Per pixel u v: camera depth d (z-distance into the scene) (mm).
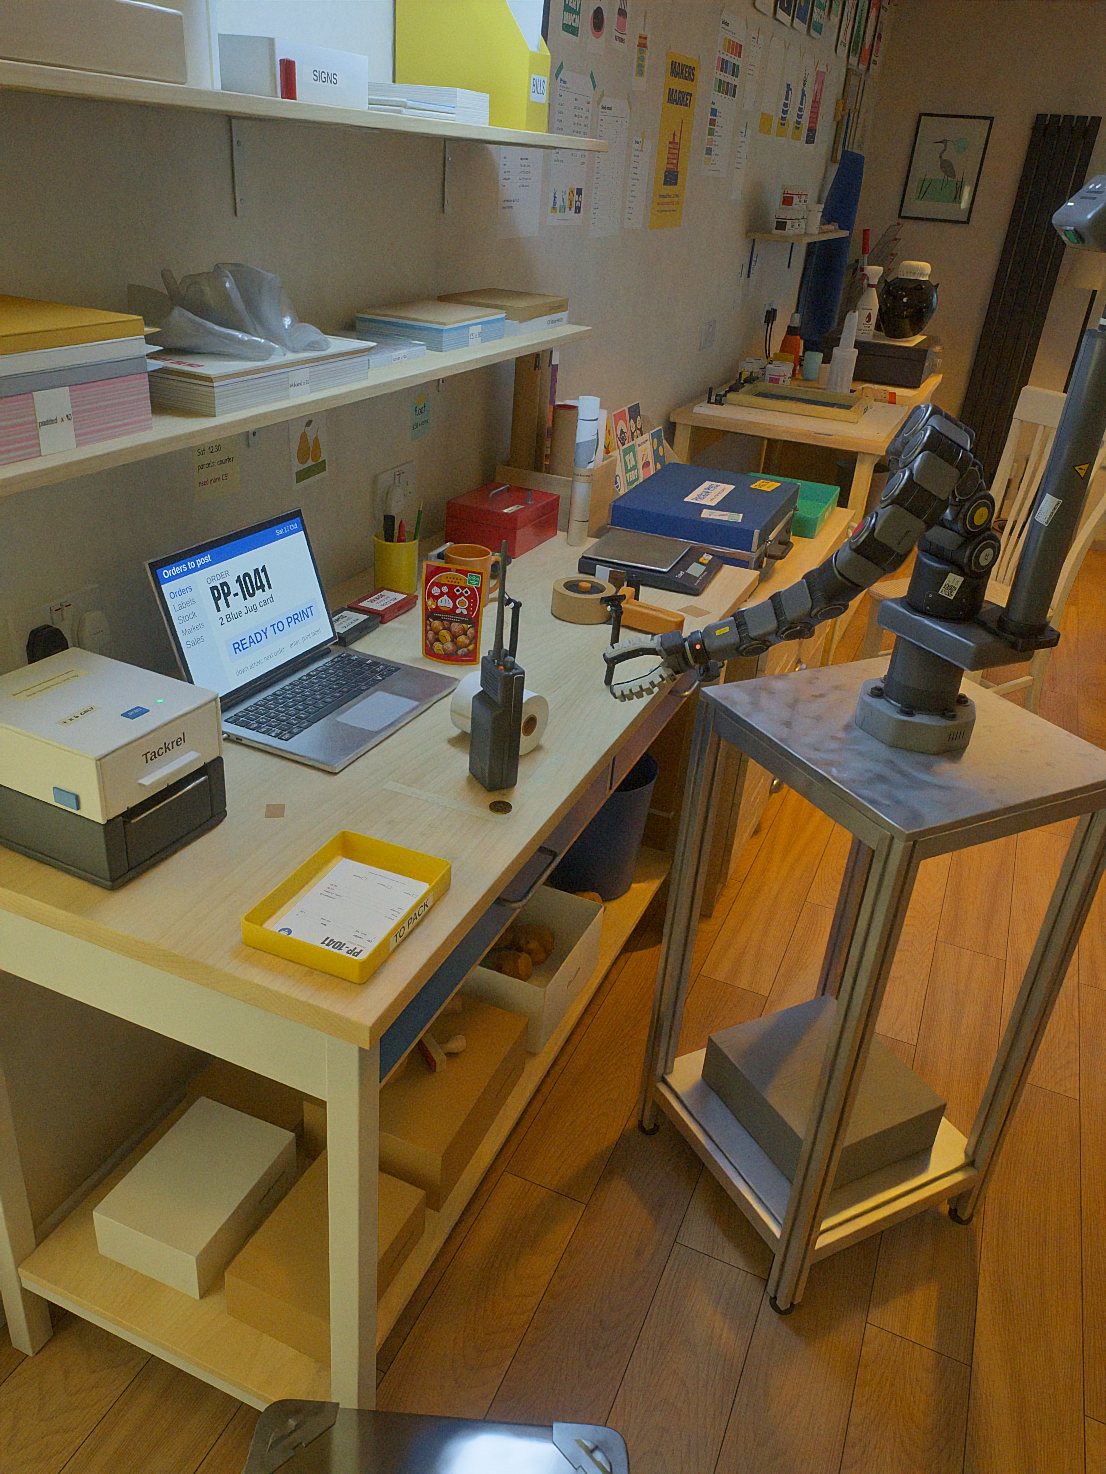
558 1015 2012
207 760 1223
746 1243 1888
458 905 1175
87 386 1088
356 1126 1119
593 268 2791
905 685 1544
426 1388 1629
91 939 1119
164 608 1416
